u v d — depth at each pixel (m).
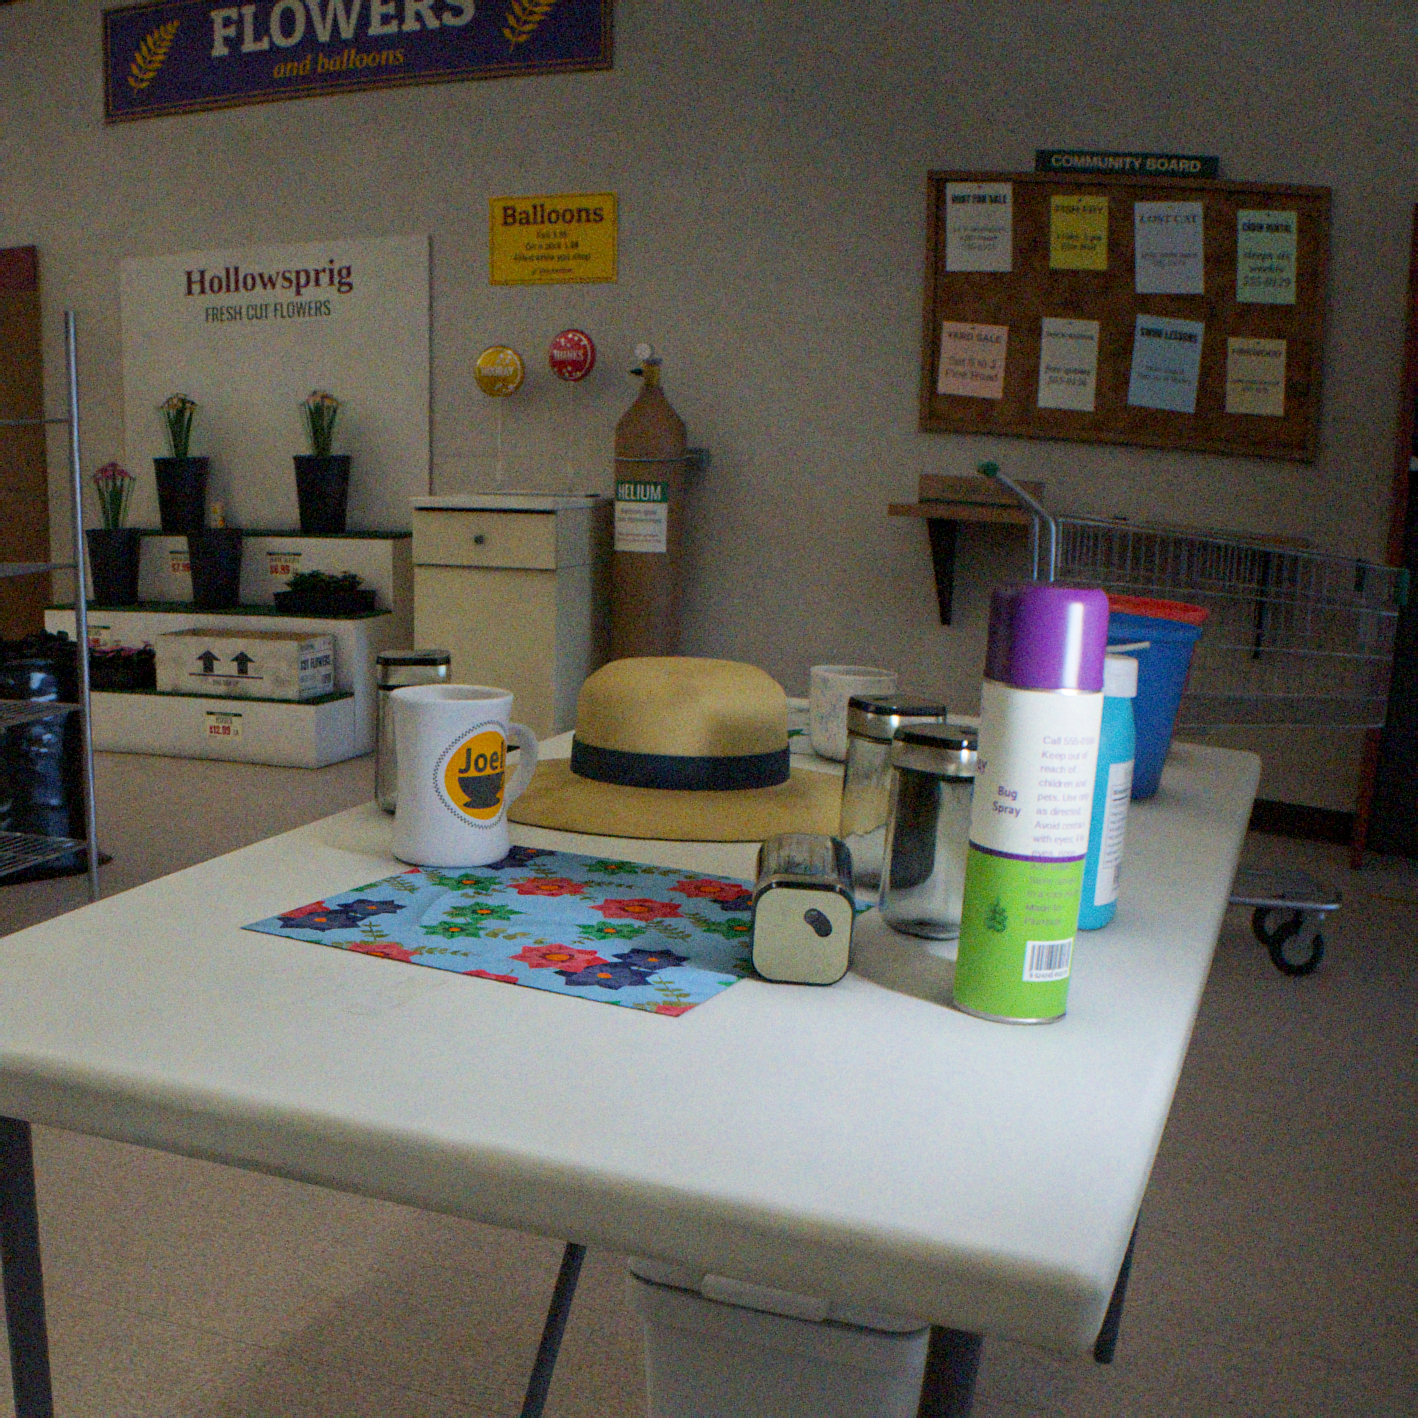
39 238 6.449
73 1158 2.742
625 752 1.447
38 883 4.378
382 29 5.466
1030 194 4.667
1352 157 4.171
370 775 5.635
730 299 5.271
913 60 4.694
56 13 6.046
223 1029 0.950
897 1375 1.651
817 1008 0.974
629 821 1.392
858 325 5.100
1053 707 0.878
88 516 6.796
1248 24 4.171
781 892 0.993
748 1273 0.746
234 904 1.194
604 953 1.071
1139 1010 0.973
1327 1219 2.463
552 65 5.239
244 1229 2.495
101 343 6.485
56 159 6.284
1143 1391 2.028
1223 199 4.389
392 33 5.455
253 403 6.235
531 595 5.455
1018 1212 0.721
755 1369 1.711
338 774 5.658
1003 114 4.627
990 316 4.869
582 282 5.491
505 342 5.702
